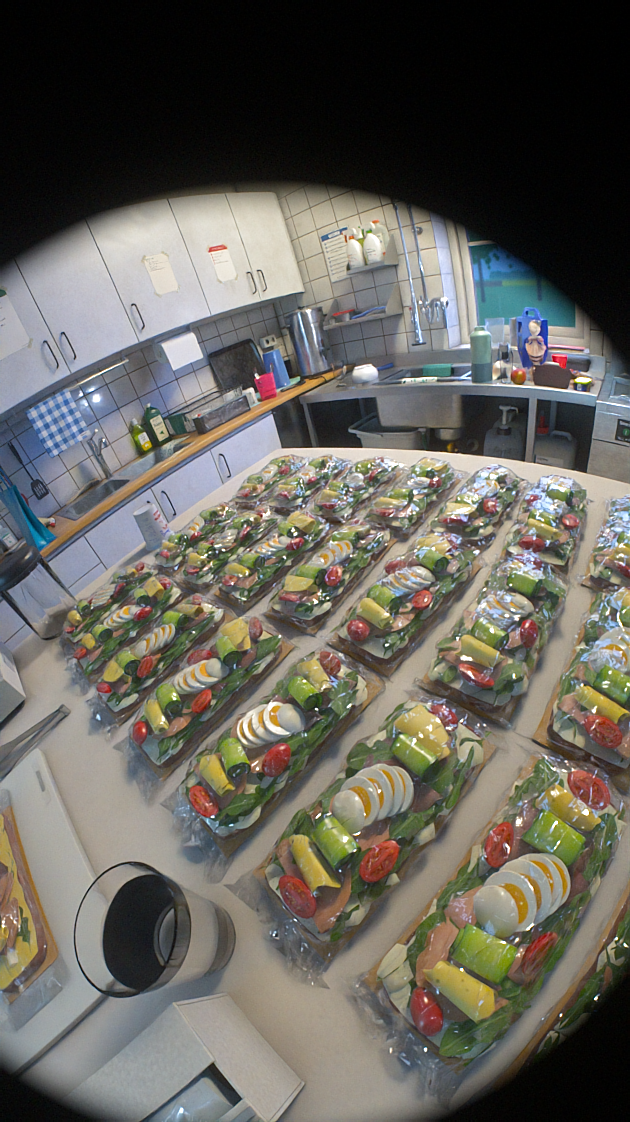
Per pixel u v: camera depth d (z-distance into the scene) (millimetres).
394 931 235
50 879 338
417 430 1705
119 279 1206
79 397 1621
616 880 192
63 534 1378
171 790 382
